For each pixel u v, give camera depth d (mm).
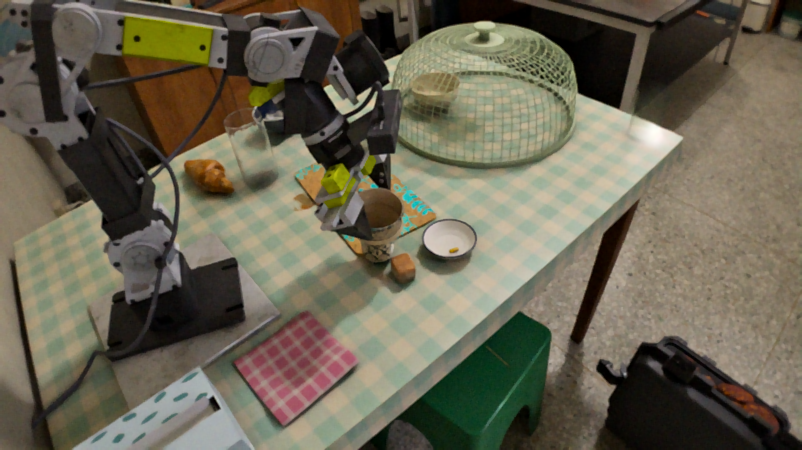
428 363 583
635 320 1435
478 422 805
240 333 630
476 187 827
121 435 467
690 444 860
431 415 857
